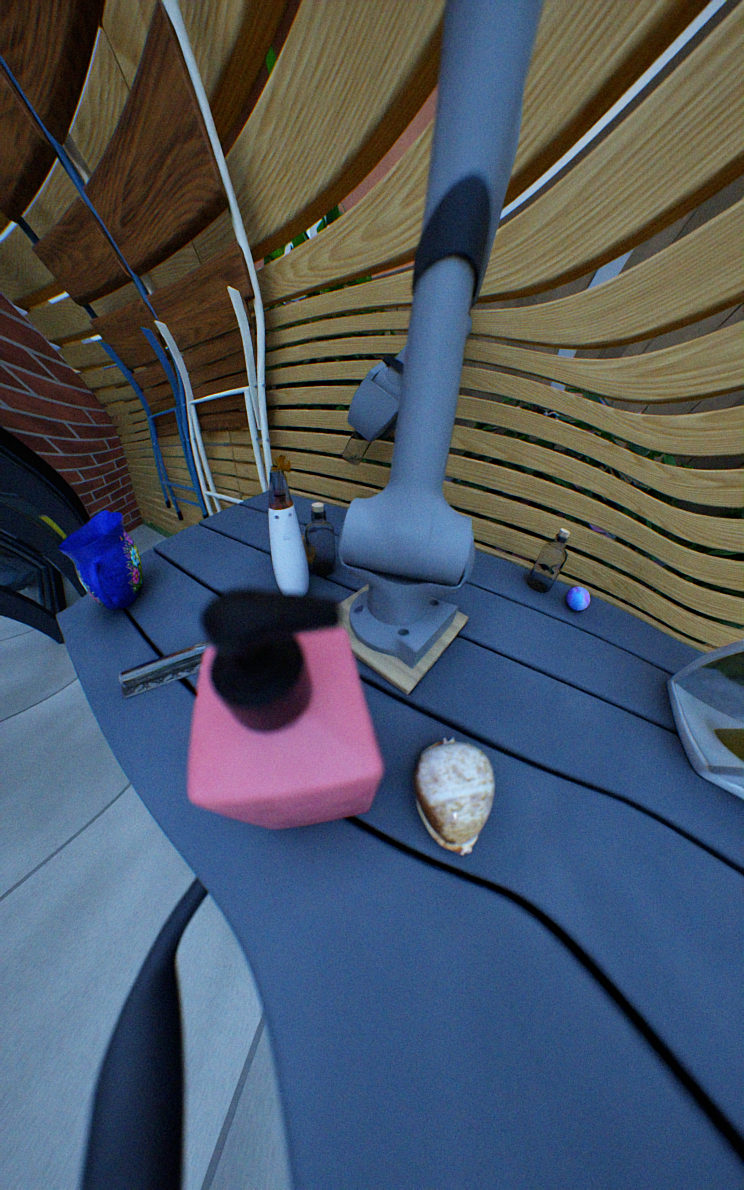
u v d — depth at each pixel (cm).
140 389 70.1
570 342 25.6
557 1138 9.5
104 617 29.0
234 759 8.7
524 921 11.9
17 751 55.6
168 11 28.1
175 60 28.4
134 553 29.5
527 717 23.7
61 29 33.5
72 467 107.1
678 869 14.0
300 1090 9.3
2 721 61.1
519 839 15.7
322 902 12.4
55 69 35.7
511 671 27.7
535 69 21.9
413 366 15.5
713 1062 10.9
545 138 22.1
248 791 8.2
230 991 34.0
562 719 23.4
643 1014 11.0
